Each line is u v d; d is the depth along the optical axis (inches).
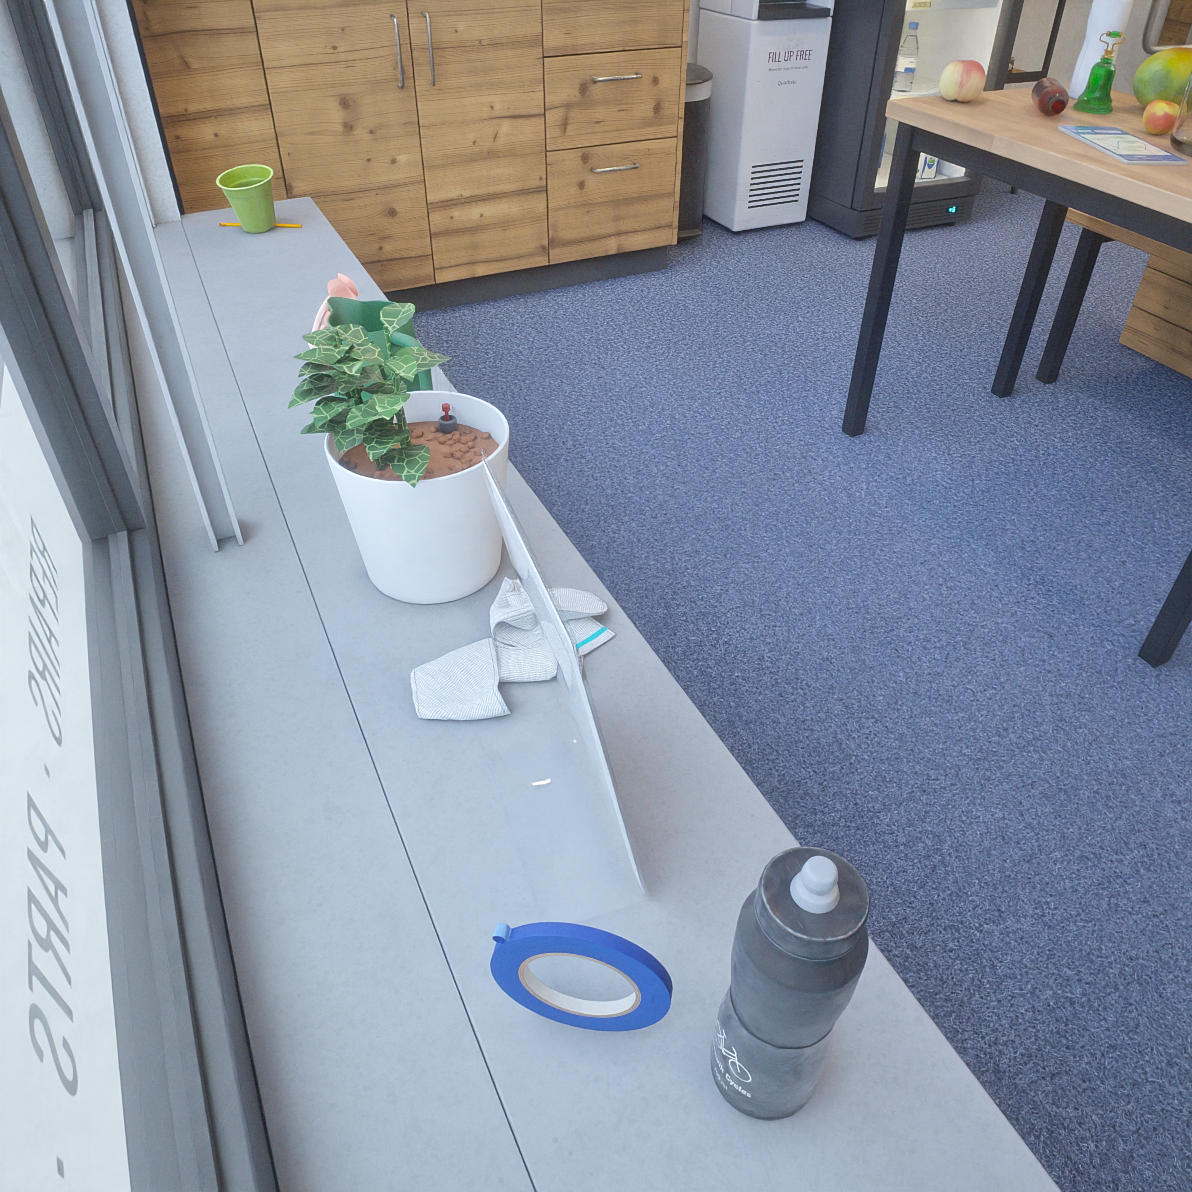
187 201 89.43
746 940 19.59
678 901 28.44
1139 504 78.40
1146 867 50.41
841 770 55.90
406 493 34.78
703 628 65.89
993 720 59.04
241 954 26.96
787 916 18.48
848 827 52.67
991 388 93.84
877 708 59.88
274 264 70.83
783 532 74.93
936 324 107.33
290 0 83.17
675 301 111.96
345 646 37.34
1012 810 53.53
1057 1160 38.90
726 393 93.48
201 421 39.25
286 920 27.85
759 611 67.33
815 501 78.43
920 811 53.52
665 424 88.51
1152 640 62.19
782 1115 23.04
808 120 123.90
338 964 26.76
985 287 116.60
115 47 70.25
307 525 43.85
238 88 85.60
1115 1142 39.40
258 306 64.41
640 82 101.97
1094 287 117.31
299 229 77.26
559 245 109.51
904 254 125.61
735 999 21.10
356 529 37.75
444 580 38.41
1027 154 59.67
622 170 107.29
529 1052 24.83
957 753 56.92
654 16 98.27
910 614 67.11
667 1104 23.78
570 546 42.59
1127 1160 38.81
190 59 82.51
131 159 31.62
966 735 58.06
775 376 96.50
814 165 130.73
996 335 105.14
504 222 104.90
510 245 106.86
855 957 19.10
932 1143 22.96
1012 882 49.78
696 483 80.51
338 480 36.14
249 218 75.23
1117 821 52.85
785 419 89.39
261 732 33.73
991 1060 42.34
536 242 108.03
